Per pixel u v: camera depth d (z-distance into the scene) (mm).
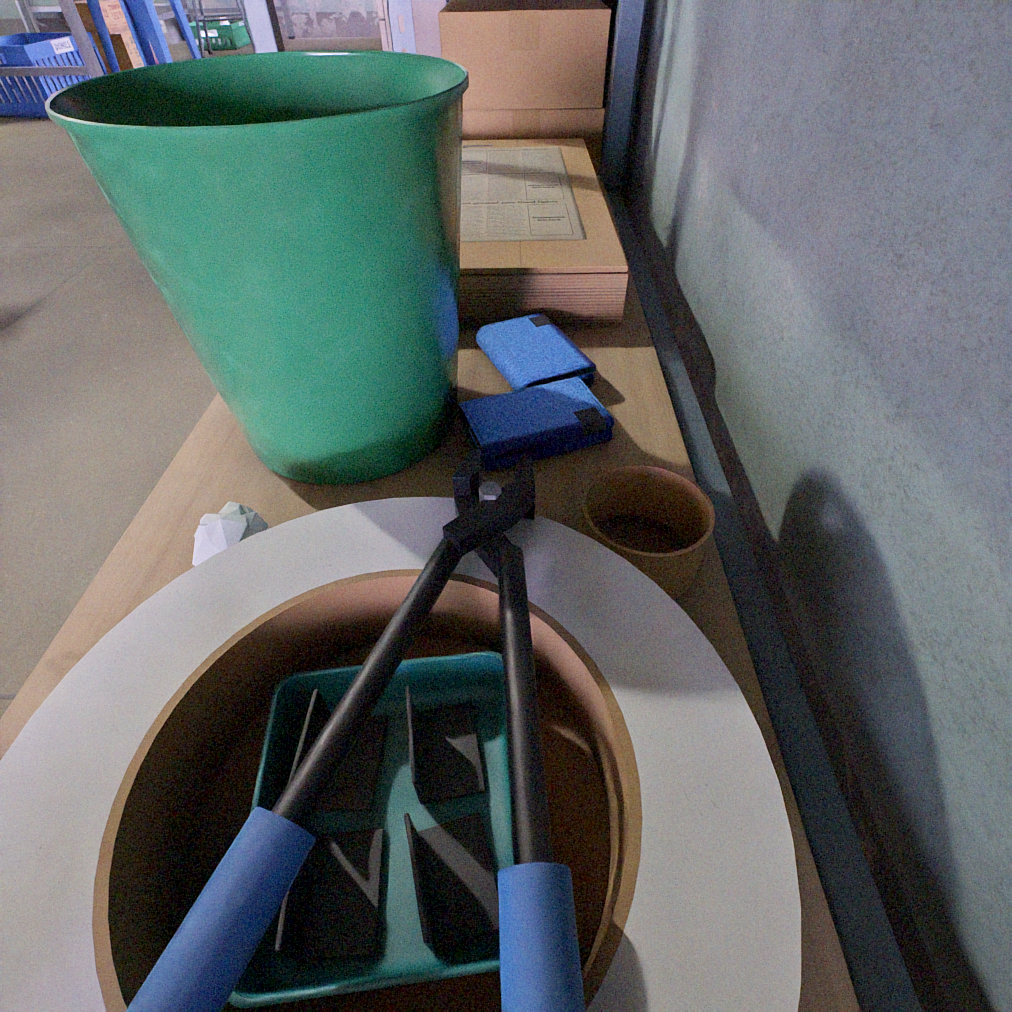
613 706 246
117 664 264
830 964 230
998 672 232
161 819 244
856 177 334
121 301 1064
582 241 605
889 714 300
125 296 1079
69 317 1022
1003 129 232
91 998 181
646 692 250
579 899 247
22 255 1229
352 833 260
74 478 715
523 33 933
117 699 252
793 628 406
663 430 476
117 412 814
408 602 261
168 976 165
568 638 270
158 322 1004
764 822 213
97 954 188
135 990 190
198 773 272
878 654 310
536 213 667
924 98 277
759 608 364
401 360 371
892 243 301
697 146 638
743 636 337
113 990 182
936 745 266
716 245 573
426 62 379
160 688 255
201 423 494
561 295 580
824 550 366
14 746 238
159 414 809
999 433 233
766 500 452
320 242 293
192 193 269
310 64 405
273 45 836
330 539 316
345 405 375
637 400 507
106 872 205
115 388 858
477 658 293
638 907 195
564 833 265
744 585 377
